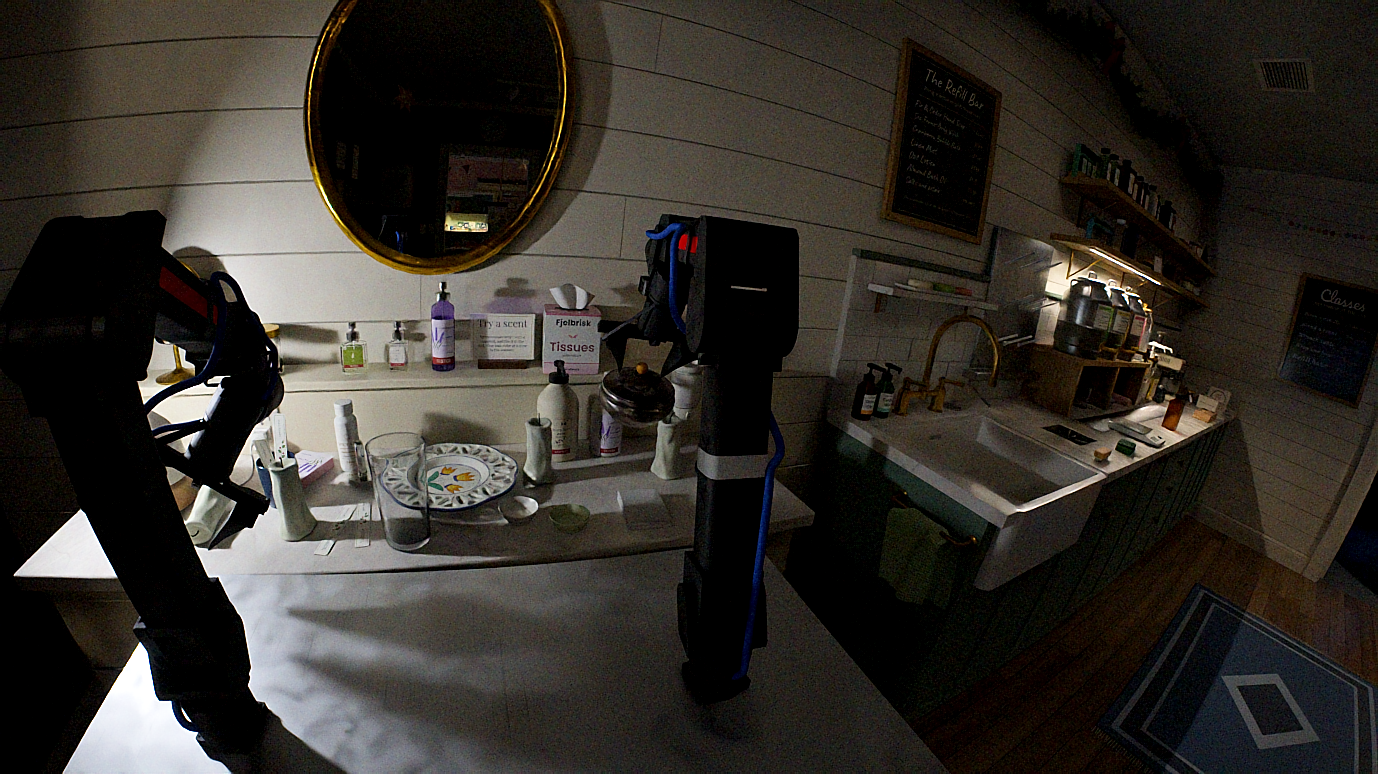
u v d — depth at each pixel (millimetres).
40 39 364
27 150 420
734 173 1111
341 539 599
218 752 259
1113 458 1323
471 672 433
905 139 1266
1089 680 1468
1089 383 2015
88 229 184
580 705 423
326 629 430
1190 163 2101
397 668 413
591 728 400
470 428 934
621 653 498
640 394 765
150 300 211
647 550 741
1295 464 2160
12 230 444
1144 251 2261
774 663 508
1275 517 2265
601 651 496
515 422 972
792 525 861
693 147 1048
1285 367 2223
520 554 657
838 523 1415
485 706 399
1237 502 2532
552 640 499
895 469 1214
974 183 1439
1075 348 1709
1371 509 2966
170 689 241
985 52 1303
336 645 415
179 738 253
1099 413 1873
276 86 644
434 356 888
